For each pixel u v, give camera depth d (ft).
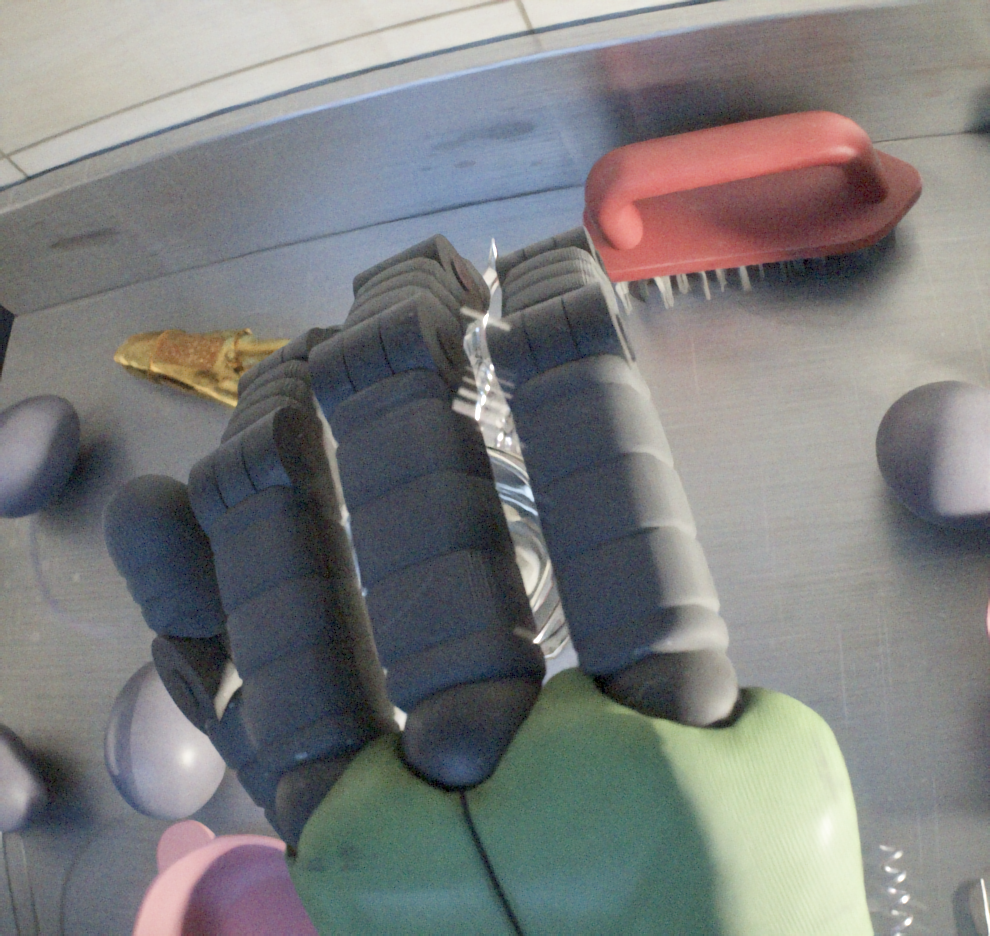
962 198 1.546
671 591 0.352
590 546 0.368
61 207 1.769
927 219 1.552
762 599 1.424
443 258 0.506
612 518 0.367
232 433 0.469
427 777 0.352
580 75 1.518
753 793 0.323
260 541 0.420
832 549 1.418
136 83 1.579
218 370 1.761
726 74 1.506
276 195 1.785
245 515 0.428
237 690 0.459
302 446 0.448
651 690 0.338
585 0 1.456
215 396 1.758
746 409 1.533
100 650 1.723
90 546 1.810
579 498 0.374
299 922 1.397
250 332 1.808
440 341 0.430
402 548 0.382
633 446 0.378
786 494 1.468
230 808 1.543
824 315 1.548
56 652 1.751
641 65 1.494
